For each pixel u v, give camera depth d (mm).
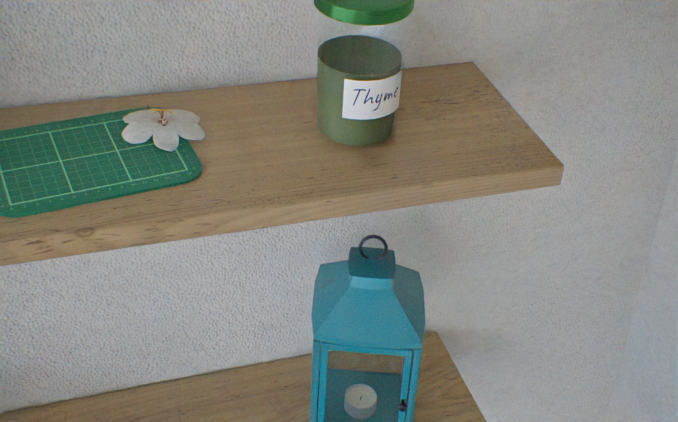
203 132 898
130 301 1083
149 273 1071
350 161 876
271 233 1094
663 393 1313
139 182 825
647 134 1193
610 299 1329
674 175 1233
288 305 1157
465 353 1297
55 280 1038
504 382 1351
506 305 1273
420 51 1031
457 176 865
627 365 1388
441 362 1207
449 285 1223
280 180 845
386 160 881
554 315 1311
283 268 1126
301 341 1194
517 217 1198
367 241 1144
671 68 1150
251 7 946
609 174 1208
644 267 1316
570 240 1247
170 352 1139
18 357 1075
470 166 880
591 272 1290
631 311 1355
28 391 1104
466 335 1279
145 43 931
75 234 769
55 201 796
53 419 1099
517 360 1336
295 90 979
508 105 977
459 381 1182
